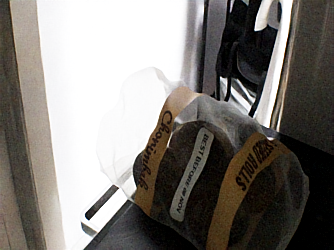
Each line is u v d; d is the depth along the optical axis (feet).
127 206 1.752
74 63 4.893
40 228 4.643
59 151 5.073
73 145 5.300
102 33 5.222
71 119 5.125
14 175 4.411
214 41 8.652
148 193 1.573
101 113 5.681
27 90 3.889
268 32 7.399
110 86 5.702
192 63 7.945
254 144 1.473
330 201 1.744
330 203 1.734
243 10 7.523
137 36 5.972
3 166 4.267
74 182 5.528
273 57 6.373
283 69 6.284
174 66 7.293
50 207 4.682
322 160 1.967
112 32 5.406
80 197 5.748
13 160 4.306
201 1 7.575
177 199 1.488
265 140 1.554
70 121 5.117
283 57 6.328
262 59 7.129
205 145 1.481
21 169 4.319
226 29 7.331
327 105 2.054
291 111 2.239
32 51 3.812
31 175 4.284
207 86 8.965
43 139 4.283
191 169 1.486
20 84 3.785
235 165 1.425
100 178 6.093
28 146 4.115
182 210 1.475
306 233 1.600
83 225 1.741
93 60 5.208
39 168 4.341
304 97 2.160
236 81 7.879
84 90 5.207
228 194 1.395
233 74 7.705
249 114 7.122
